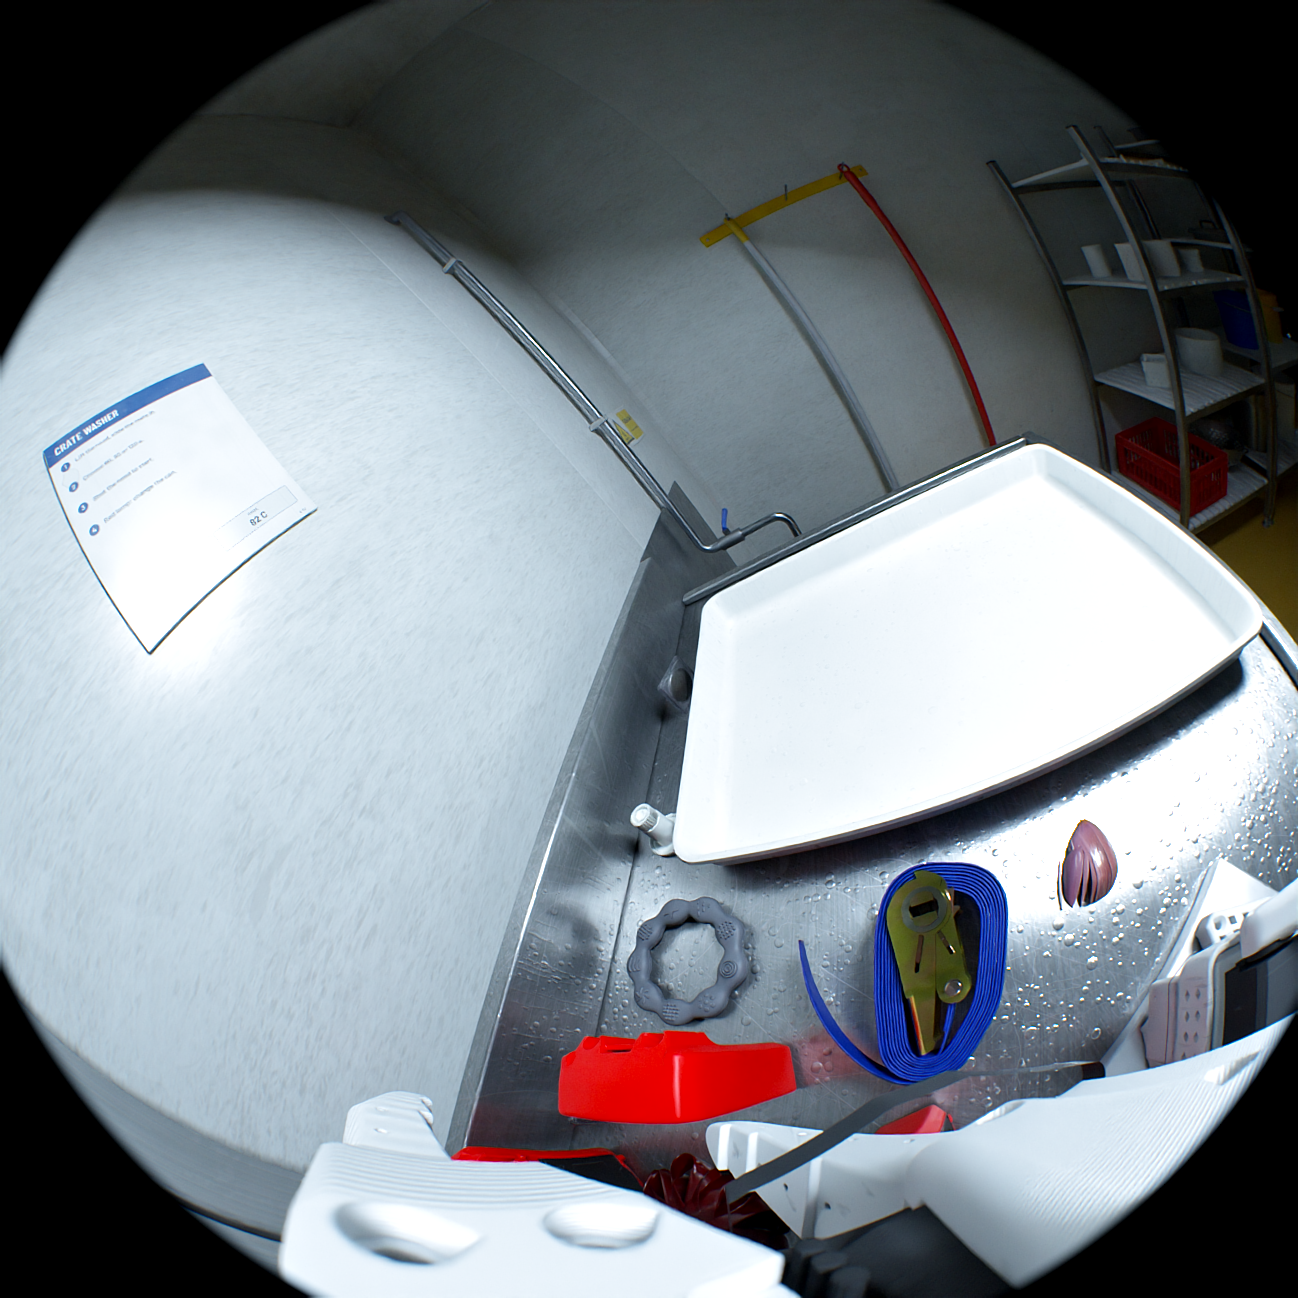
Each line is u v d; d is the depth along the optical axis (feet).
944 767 0.810
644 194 2.277
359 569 1.052
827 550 1.539
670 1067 0.365
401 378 1.372
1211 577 0.358
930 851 0.714
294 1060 0.371
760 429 3.940
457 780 1.114
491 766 1.231
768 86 1.045
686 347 3.451
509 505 1.737
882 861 0.774
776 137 1.577
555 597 1.785
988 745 0.761
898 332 2.863
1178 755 0.377
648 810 1.139
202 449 0.599
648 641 1.795
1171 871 0.282
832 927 0.738
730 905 0.932
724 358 3.475
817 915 0.780
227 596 0.675
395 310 1.408
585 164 2.009
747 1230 0.198
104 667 0.336
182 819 0.443
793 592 1.664
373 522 1.133
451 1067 0.657
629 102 1.376
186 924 0.347
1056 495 0.991
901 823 0.752
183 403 0.511
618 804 1.280
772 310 3.031
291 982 0.490
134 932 0.217
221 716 0.604
